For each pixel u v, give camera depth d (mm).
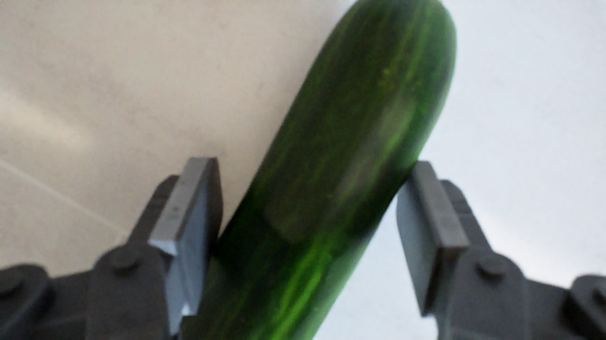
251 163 134
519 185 130
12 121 137
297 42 129
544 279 134
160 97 133
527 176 130
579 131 127
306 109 103
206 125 134
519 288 73
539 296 78
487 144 129
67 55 133
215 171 114
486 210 132
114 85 134
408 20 93
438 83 94
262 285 101
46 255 143
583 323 70
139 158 136
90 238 141
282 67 130
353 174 95
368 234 103
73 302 76
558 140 128
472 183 131
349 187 95
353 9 101
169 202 95
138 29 131
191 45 131
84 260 142
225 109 133
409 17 93
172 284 84
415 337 139
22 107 136
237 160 135
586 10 122
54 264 143
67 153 138
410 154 98
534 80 126
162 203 102
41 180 139
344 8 126
